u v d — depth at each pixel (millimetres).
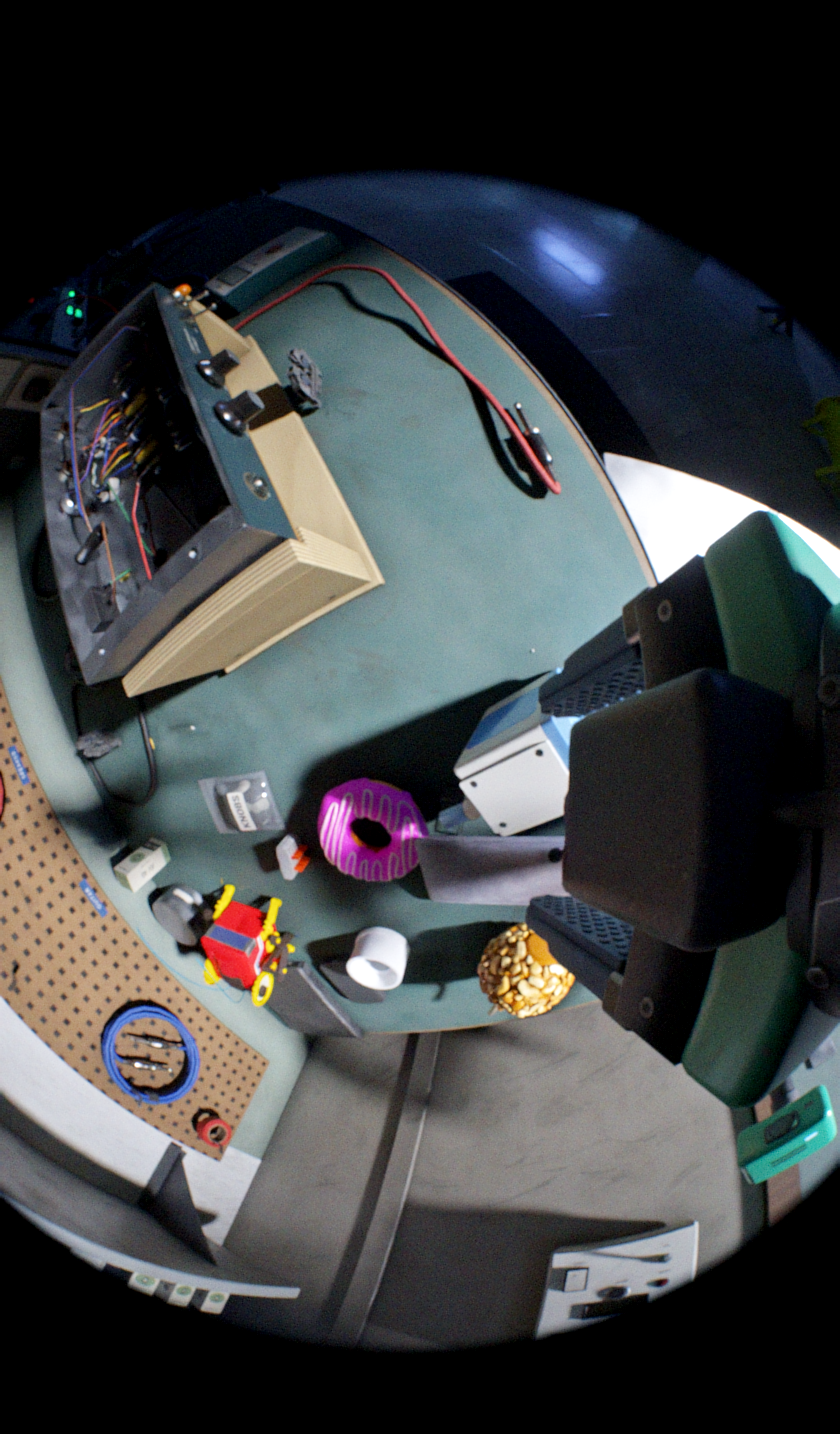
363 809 304
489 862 288
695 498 258
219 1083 388
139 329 73
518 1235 149
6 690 320
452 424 206
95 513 168
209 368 97
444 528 243
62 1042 220
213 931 369
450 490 230
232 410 110
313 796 353
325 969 440
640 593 61
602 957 67
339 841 326
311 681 310
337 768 336
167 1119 273
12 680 332
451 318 153
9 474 236
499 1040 486
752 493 624
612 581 230
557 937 89
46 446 108
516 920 362
